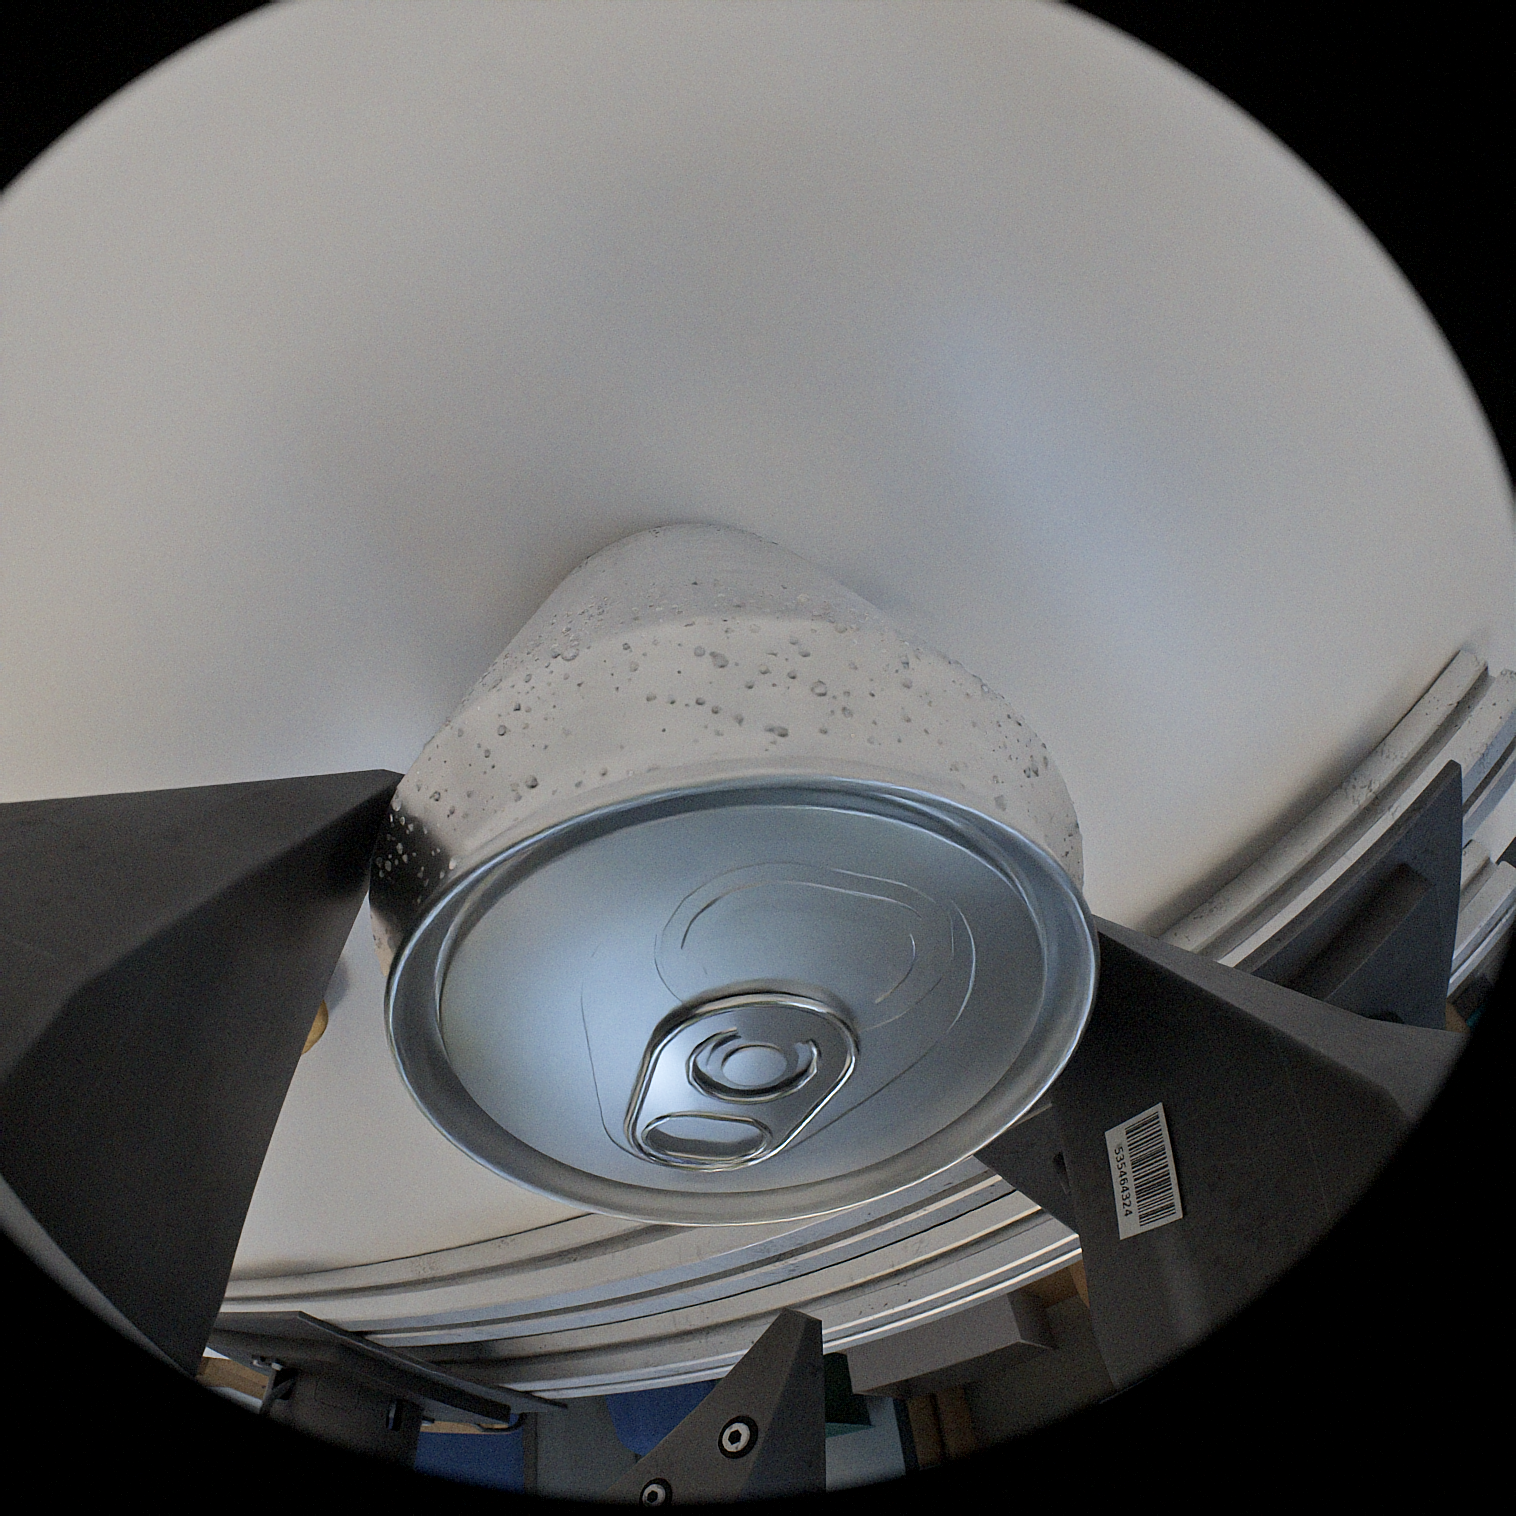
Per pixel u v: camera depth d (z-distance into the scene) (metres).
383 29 0.108
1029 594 0.162
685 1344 0.257
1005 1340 0.992
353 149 0.122
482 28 0.110
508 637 0.165
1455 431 0.137
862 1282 0.249
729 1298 0.275
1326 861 0.171
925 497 0.154
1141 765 0.177
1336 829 0.170
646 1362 0.254
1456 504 0.147
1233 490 0.151
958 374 0.145
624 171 0.128
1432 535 0.151
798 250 0.135
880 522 0.156
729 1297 0.276
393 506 0.154
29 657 0.164
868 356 0.144
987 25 0.107
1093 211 0.127
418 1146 0.228
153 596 0.159
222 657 0.165
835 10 0.108
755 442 0.151
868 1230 0.193
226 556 0.157
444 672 0.167
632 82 0.119
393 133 0.121
